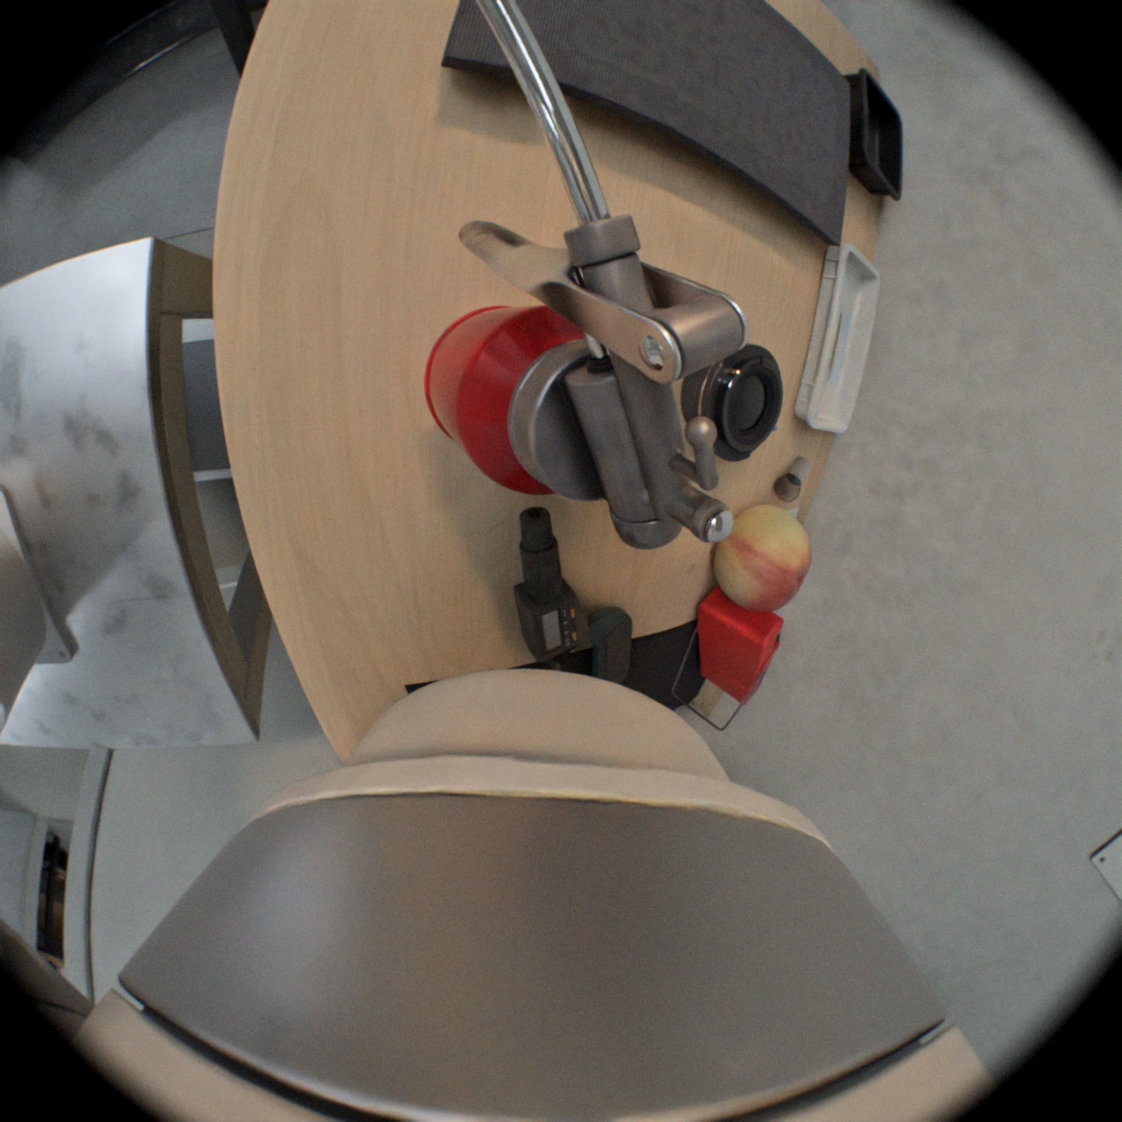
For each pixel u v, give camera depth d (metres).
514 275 0.076
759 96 0.104
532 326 0.106
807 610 0.392
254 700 0.260
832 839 0.350
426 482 0.187
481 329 0.115
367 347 0.142
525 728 0.052
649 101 0.098
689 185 0.149
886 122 0.127
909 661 0.282
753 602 0.277
